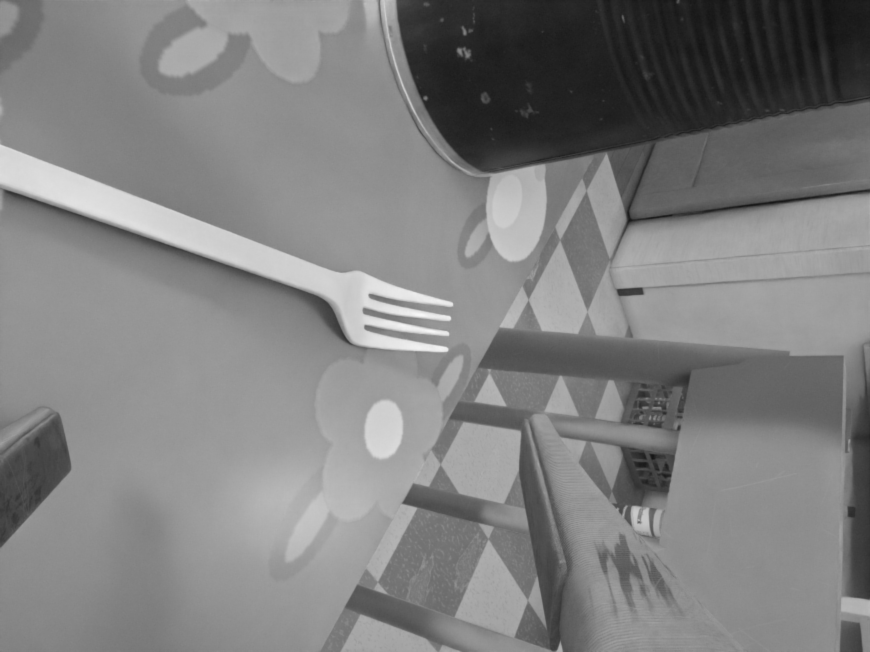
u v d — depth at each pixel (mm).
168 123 148
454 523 1552
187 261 151
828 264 2039
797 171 2343
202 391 153
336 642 1222
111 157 137
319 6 189
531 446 102
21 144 122
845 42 157
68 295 129
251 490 163
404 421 214
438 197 234
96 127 134
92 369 132
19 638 119
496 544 1705
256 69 169
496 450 1722
